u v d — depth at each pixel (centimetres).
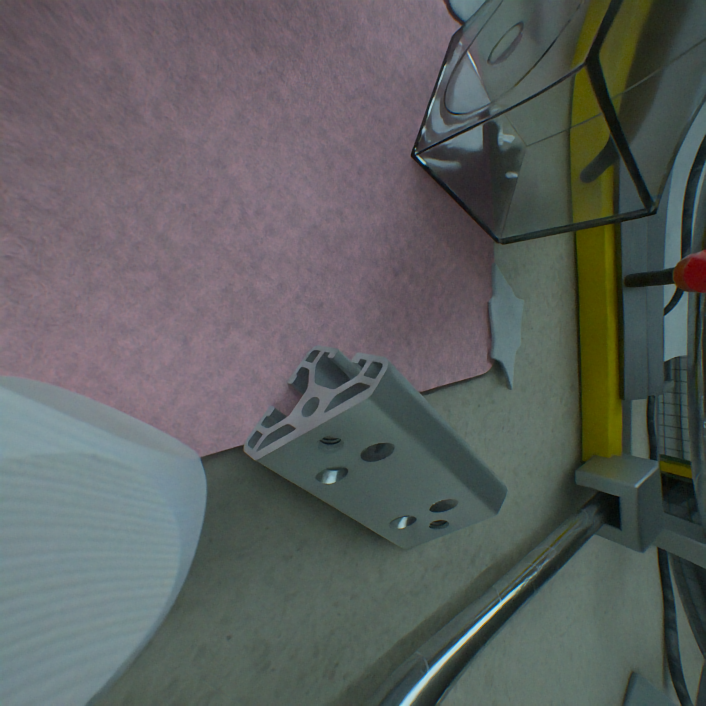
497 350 21.6
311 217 14.6
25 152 9.8
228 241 12.8
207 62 12.1
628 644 36.6
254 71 13.1
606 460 28.3
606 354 27.9
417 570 19.5
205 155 12.2
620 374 28.8
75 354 10.3
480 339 21.3
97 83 10.6
